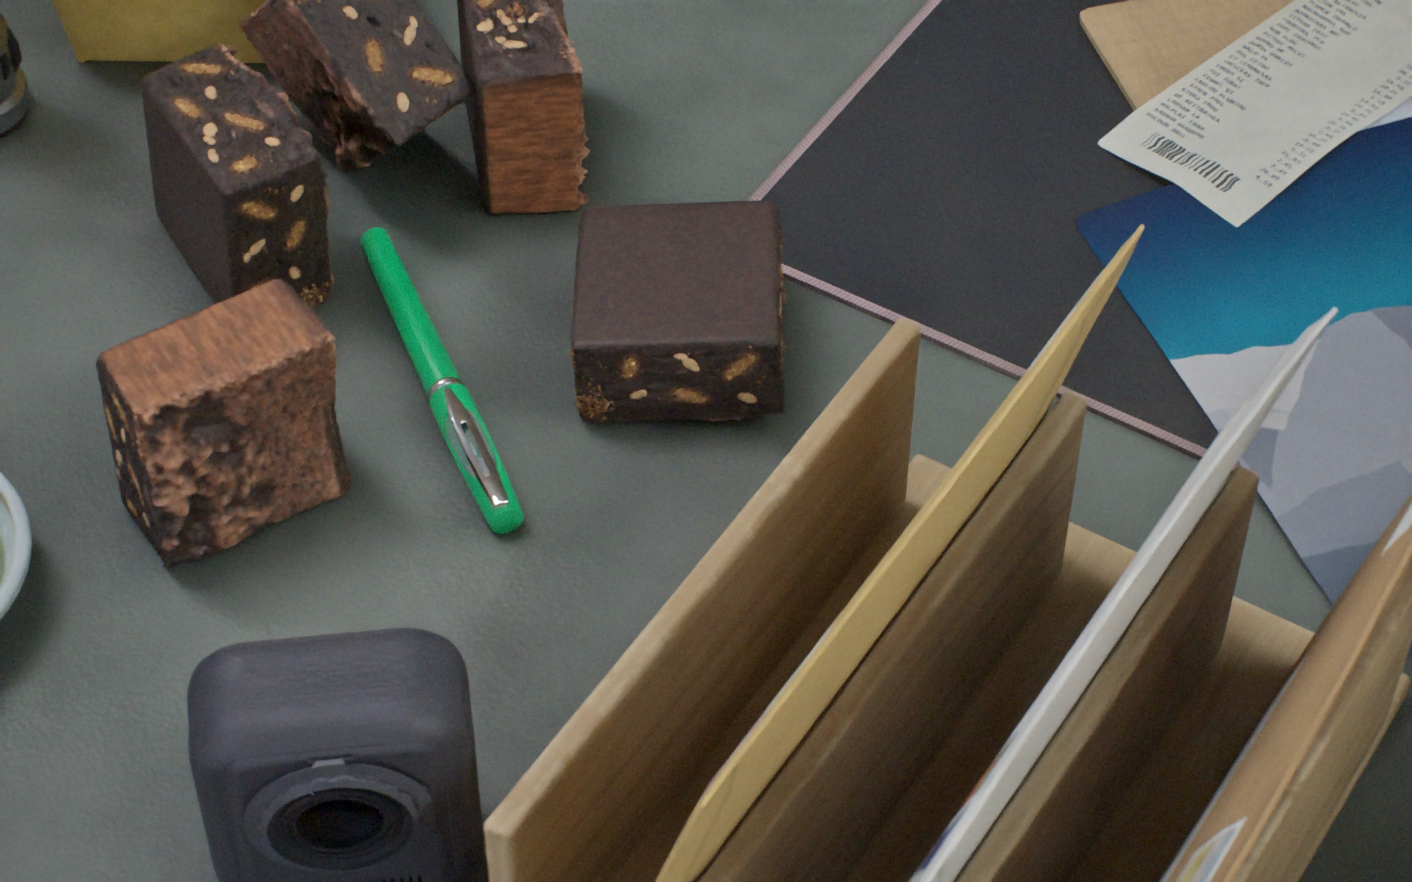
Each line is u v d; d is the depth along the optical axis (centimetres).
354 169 104.3
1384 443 95.3
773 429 96.1
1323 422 95.8
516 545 92.8
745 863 74.3
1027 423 80.9
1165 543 72.7
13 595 88.4
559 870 79.1
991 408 96.8
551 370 97.8
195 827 85.5
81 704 88.4
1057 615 89.8
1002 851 74.4
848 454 85.7
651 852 83.9
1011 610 87.2
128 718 88.1
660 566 92.2
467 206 103.0
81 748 87.3
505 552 92.6
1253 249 101.1
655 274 95.4
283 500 92.4
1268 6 109.9
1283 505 93.7
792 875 78.5
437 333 97.5
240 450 90.0
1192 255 100.9
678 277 95.2
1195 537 81.4
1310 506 93.7
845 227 102.1
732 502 94.0
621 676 78.1
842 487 86.5
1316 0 110.2
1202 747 86.5
